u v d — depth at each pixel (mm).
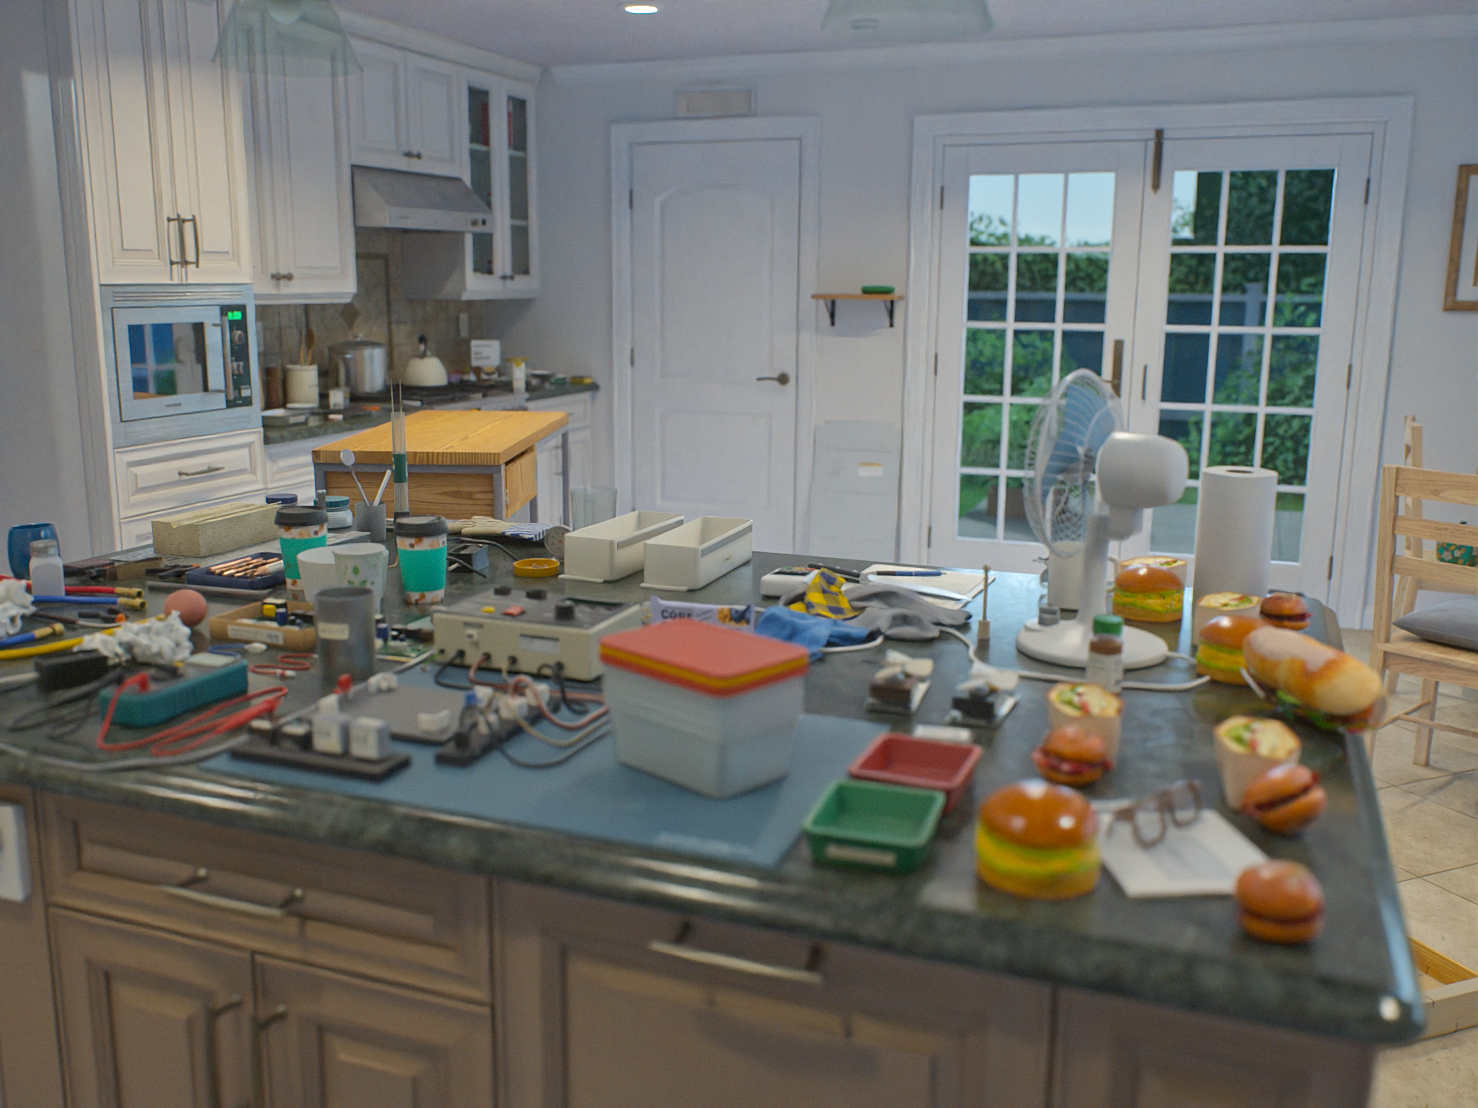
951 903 1136
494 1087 1349
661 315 6504
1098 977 1061
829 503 6294
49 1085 1598
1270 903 1054
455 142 5881
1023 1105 1142
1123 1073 1103
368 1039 1414
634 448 6679
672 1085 1269
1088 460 1807
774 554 2562
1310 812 1254
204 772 1424
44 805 1519
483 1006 1337
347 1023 1406
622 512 6749
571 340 6701
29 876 1543
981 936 1104
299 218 4969
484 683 1711
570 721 1585
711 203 6300
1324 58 5261
